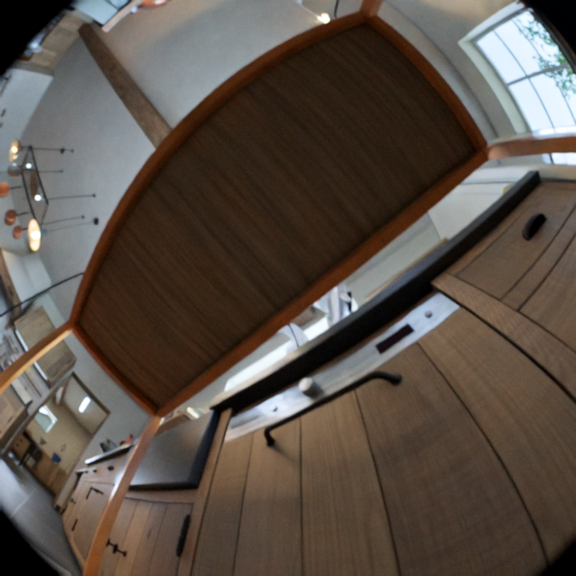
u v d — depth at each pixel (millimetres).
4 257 1190
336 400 366
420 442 209
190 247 415
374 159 361
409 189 379
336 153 359
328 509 198
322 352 503
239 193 382
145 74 1365
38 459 1636
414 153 353
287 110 328
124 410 2752
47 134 1316
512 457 112
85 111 1381
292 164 366
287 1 1071
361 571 101
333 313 798
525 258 272
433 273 441
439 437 197
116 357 515
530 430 116
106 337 492
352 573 102
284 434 369
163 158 333
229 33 1273
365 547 128
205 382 498
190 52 1334
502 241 350
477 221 414
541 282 218
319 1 1071
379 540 129
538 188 337
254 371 2272
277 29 1291
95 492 528
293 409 418
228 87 283
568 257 184
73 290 2295
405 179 372
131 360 516
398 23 1159
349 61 283
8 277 1238
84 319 473
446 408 221
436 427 210
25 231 1856
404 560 92
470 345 263
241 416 506
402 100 312
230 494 294
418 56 244
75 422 3591
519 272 268
